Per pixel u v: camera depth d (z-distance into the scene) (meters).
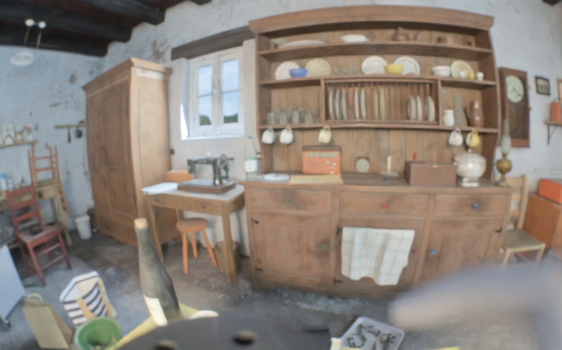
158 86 2.014
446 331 0.966
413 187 1.171
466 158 1.206
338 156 1.587
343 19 1.318
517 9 0.986
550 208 0.926
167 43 2.106
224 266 1.799
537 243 0.935
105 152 1.918
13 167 1.443
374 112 1.424
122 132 1.781
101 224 2.229
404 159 1.570
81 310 0.792
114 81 1.764
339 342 0.387
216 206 1.585
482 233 1.079
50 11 1.100
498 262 1.392
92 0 1.206
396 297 1.311
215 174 1.736
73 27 1.477
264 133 1.547
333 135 1.711
